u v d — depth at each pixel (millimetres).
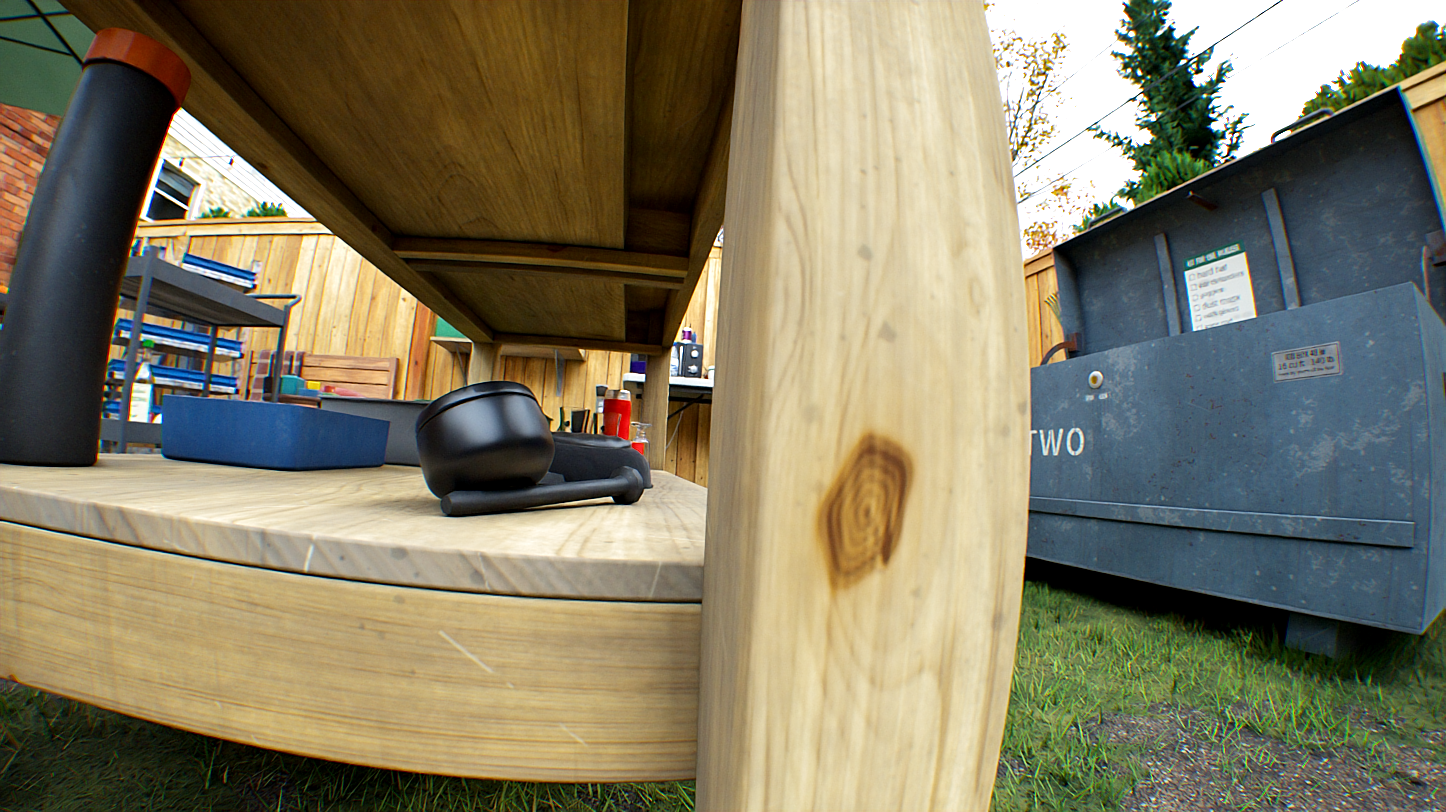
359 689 164
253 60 338
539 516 298
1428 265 606
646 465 670
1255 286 1058
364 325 2870
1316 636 481
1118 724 440
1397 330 389
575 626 190
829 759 121
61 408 190
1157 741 375
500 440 272
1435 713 275
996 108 150
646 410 1757
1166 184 3007
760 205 142
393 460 727
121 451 841
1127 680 545
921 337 134
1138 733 413
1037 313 3204
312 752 155
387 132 512
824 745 120
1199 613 762
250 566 158
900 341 132
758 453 126
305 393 1869
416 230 807
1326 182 810
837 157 132
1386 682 368
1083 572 1267
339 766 301
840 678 123
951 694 131
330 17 316
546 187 690
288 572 162
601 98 494
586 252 912
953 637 131
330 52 359
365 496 297
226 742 276
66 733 196
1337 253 815
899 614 128
